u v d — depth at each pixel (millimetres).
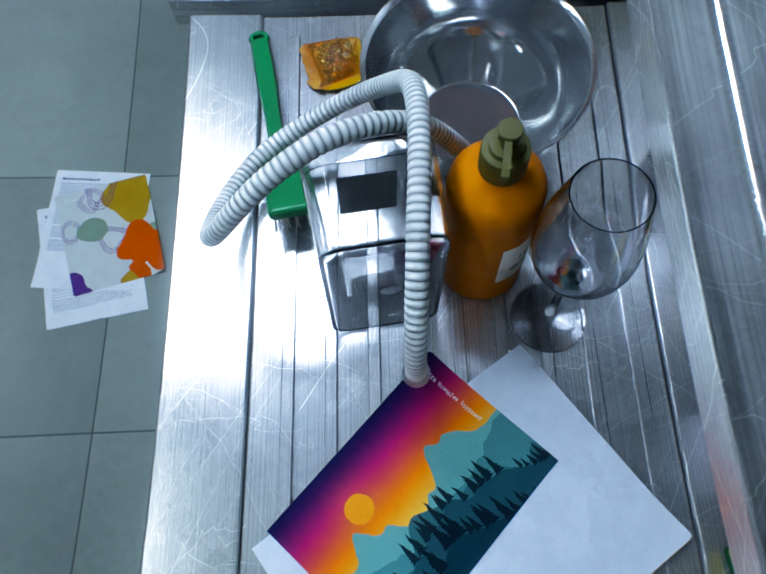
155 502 668
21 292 1707
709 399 253
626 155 799
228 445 685
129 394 1616
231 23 866
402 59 802
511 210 584
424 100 571
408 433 685
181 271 751
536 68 802
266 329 731
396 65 798
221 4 885
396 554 646
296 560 646
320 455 684
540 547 648
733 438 239
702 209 292
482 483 667
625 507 661
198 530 658
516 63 813
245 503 670
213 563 648
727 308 277
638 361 710
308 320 734
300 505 662
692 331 265
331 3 886
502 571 641
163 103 1894
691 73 315
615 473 672
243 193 566
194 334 726
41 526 1519
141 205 1785
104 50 1955
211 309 735
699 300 258
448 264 700
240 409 697
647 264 748
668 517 656
